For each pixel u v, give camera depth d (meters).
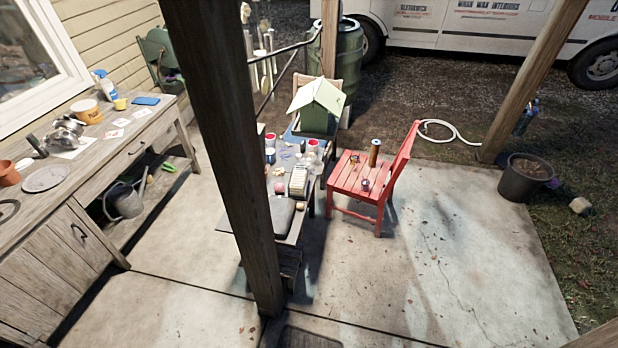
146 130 2.079
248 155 0.959
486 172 2.886
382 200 2.030
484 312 1.905
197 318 1.883
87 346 1.766
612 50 3.720
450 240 2.310
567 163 2.991
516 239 2.315
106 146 1.839
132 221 2.199
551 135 3.350
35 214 1.440
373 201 2.090
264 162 1.136
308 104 1.183
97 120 2.017
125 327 1.844
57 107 2.022
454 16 3.860
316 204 2.587
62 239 1.594
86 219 1.722
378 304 1.945
